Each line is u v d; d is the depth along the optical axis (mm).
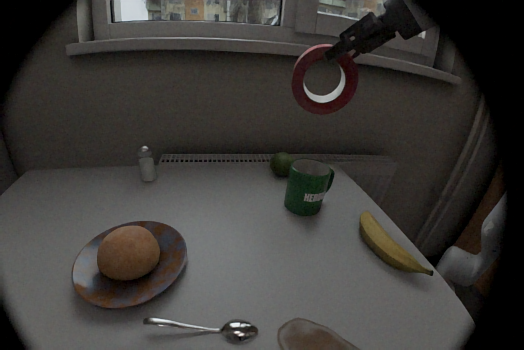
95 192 502
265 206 493
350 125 765
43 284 299
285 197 484
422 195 999
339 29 652
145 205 473
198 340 261
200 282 329
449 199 948
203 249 381
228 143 751
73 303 282
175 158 691
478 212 928
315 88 683
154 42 536
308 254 385
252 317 289
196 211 465
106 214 441
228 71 629
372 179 786
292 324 284
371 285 336
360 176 771
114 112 649
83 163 723
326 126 758
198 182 561
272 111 709
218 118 702
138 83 615
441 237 1213
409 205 1024
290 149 791
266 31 657
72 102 613
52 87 579
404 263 342
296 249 393
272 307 302
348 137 791
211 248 384
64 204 458
